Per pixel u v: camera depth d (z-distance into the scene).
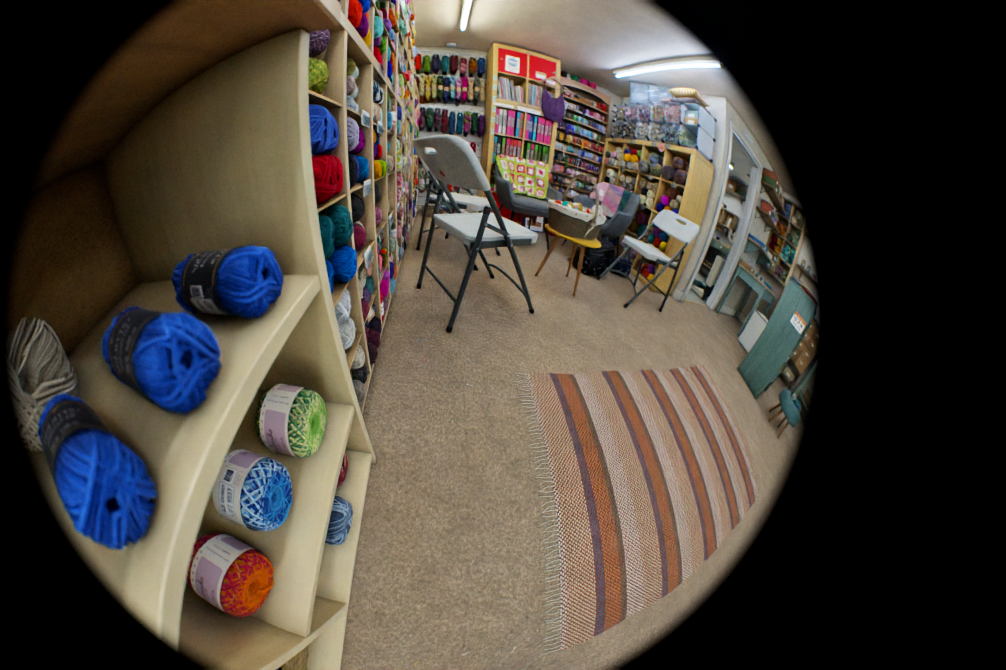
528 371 0.911
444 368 0.929
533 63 1.321
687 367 0.840
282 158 0.165
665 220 1.128
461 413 0.772
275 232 0.214
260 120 0.138
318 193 0.330
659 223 1.179
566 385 0.840
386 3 0.323
